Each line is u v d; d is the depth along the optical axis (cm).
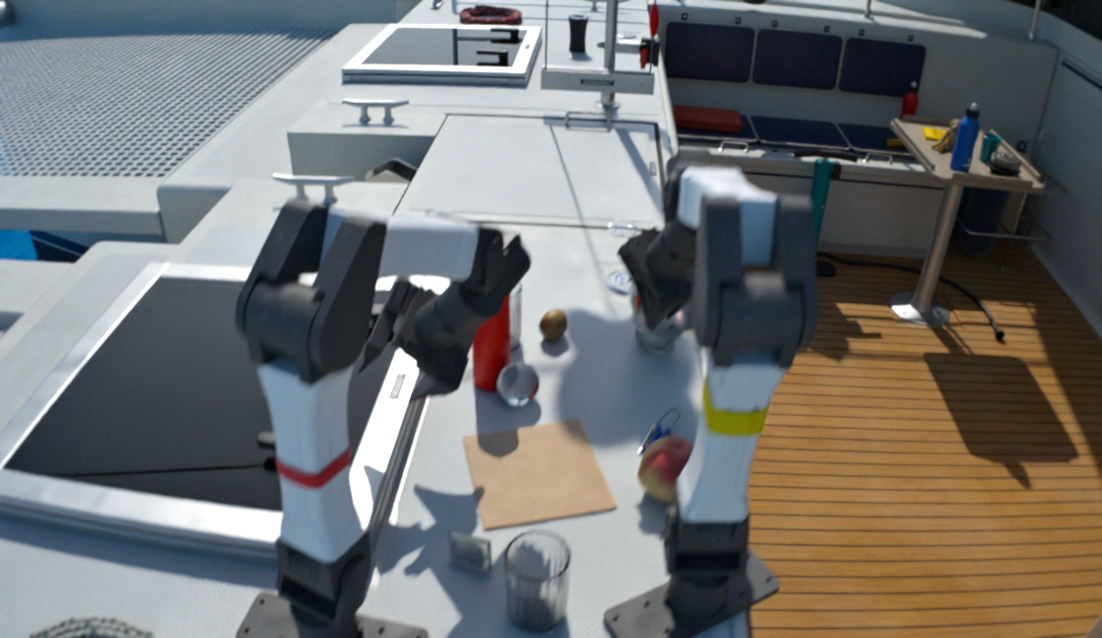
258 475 148.2
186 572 85.3
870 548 208.0
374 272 62.6
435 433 107.5
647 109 220.2
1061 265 336.9
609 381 117.8
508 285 89.8
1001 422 252.2
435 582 86.5
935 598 192.3
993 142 261.1
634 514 95.8
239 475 147.9
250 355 62.6
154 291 133.5
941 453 240.0
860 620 187.8
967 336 296.1
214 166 225.9
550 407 112.6
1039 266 347.4
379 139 201.9
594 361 121.9
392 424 102.5
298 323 59.1
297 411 62.9
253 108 269.4
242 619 80.6
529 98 225.8
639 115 216.1
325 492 67.6
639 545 91.7
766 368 64.5
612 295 138.1
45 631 73.4
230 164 227.1
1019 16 352.4
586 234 156.7
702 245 63.8
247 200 167.7
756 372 64.8
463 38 283.9
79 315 158.8
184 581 84.2
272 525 87.0
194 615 80.4
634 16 320.3
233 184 215.1
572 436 107.1
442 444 105.7
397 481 99.8
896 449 242.0
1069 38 323.2
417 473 100.9
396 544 90.9
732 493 73.2
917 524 214.9
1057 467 232.5
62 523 87.8
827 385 269.8
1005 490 224.9
